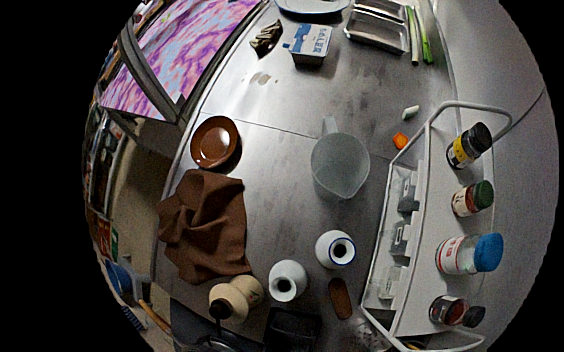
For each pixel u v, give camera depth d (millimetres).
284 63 543
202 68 569
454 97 438
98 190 998
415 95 537
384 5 685
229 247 396
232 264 386
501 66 238
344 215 433
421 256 237
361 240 420
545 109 109
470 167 278
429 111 524
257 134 475
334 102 510
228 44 664
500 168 254
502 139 255
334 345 345
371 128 495
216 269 351
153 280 344
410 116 500
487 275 212
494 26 218
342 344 347
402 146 481
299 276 321
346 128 491
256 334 343
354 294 385
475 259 156
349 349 342
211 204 404
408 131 500
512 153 222
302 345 339
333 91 520
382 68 558
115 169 1242
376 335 311
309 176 453
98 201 941
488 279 205
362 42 584
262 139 472
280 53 555
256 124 483
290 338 344
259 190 439
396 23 596
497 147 270
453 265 191
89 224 656
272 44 567
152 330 614
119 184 1207
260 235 412
